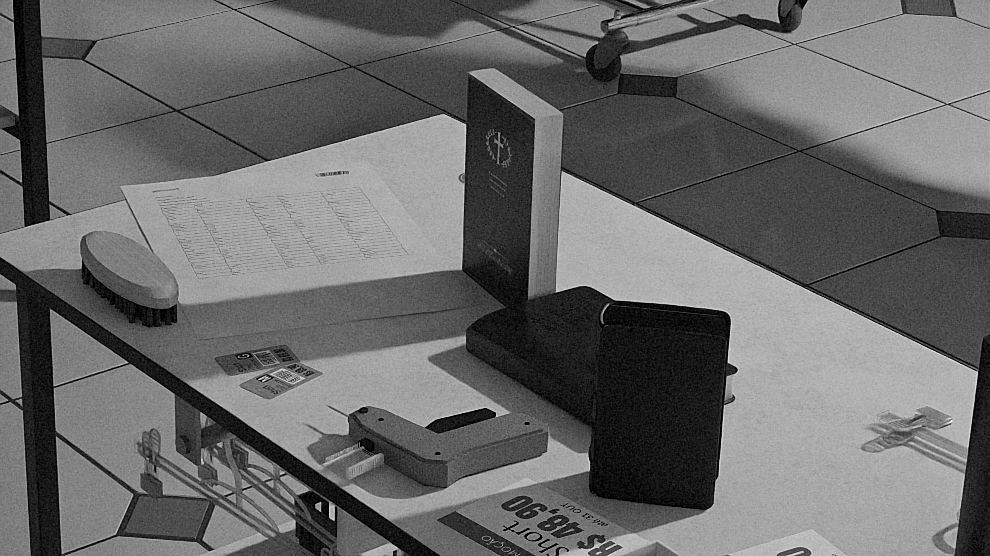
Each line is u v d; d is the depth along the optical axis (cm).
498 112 233.8
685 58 489.8
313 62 480.7
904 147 451.6
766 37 502.4
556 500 207.1
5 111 372.2
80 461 339.0
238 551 281.6
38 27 364.8
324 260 247.9
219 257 247.9
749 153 446.5
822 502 208.4
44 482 259.7
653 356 201.3
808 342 235.3
